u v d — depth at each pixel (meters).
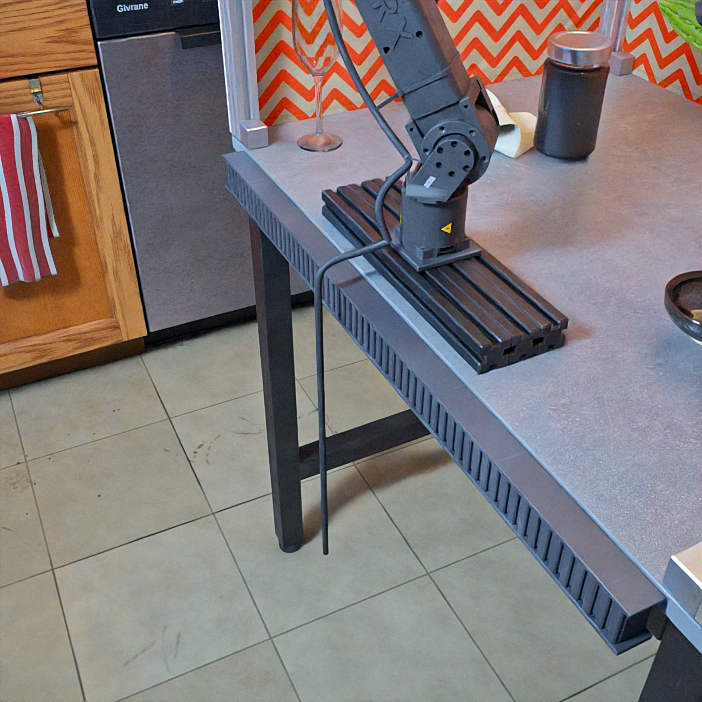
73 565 1.537
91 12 1.489
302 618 1.448
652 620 0.570
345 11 1.075
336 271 0.836
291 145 1.067
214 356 2.029
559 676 1.361
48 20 1.461
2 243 1.580
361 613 1.456
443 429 0.692
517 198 0.953
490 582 1.507
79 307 1.807
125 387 1.937
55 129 1.578
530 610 1.461
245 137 1.054
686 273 0.754
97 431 1.820
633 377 0.699
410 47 0.676
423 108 0.703
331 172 1.006
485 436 0.647
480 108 0.728
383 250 0.804
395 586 1.500
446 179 0.721
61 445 1.786
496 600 1.477
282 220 0.918
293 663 1.380
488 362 0.698
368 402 1.896
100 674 1.364
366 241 0.832
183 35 1.553
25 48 1.469
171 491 1.681
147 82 1.602
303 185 0.978
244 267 1.934
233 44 1.003
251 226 1.165
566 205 0.939
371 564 1.539
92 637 1.418
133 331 1.890
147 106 1.628
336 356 2.030
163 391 1.926
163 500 1.662
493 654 1.393
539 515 0.586
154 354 2.036
